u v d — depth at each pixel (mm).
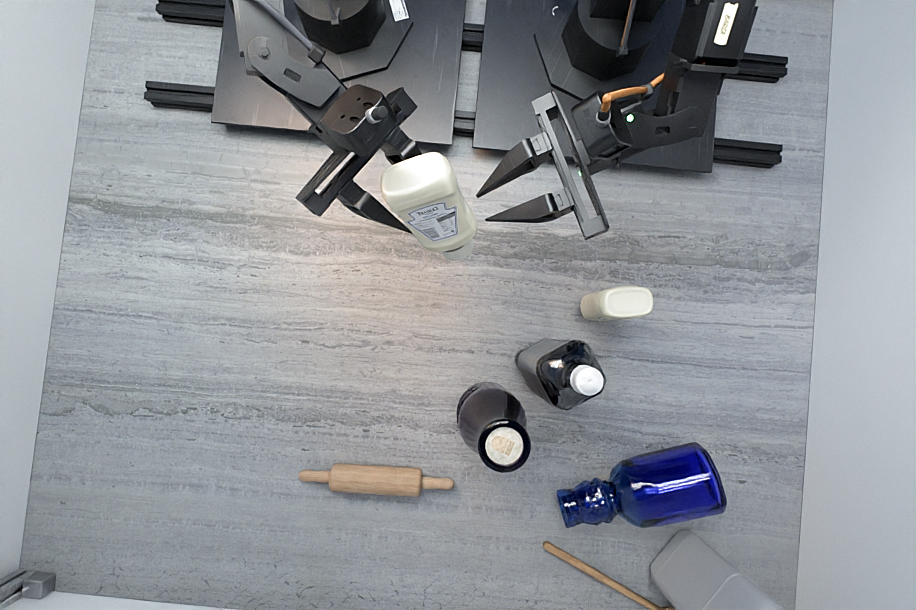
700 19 394
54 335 758
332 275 765
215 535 746
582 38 678
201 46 780
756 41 787
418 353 761
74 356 756
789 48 787
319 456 753
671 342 764
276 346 759
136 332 759
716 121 781
